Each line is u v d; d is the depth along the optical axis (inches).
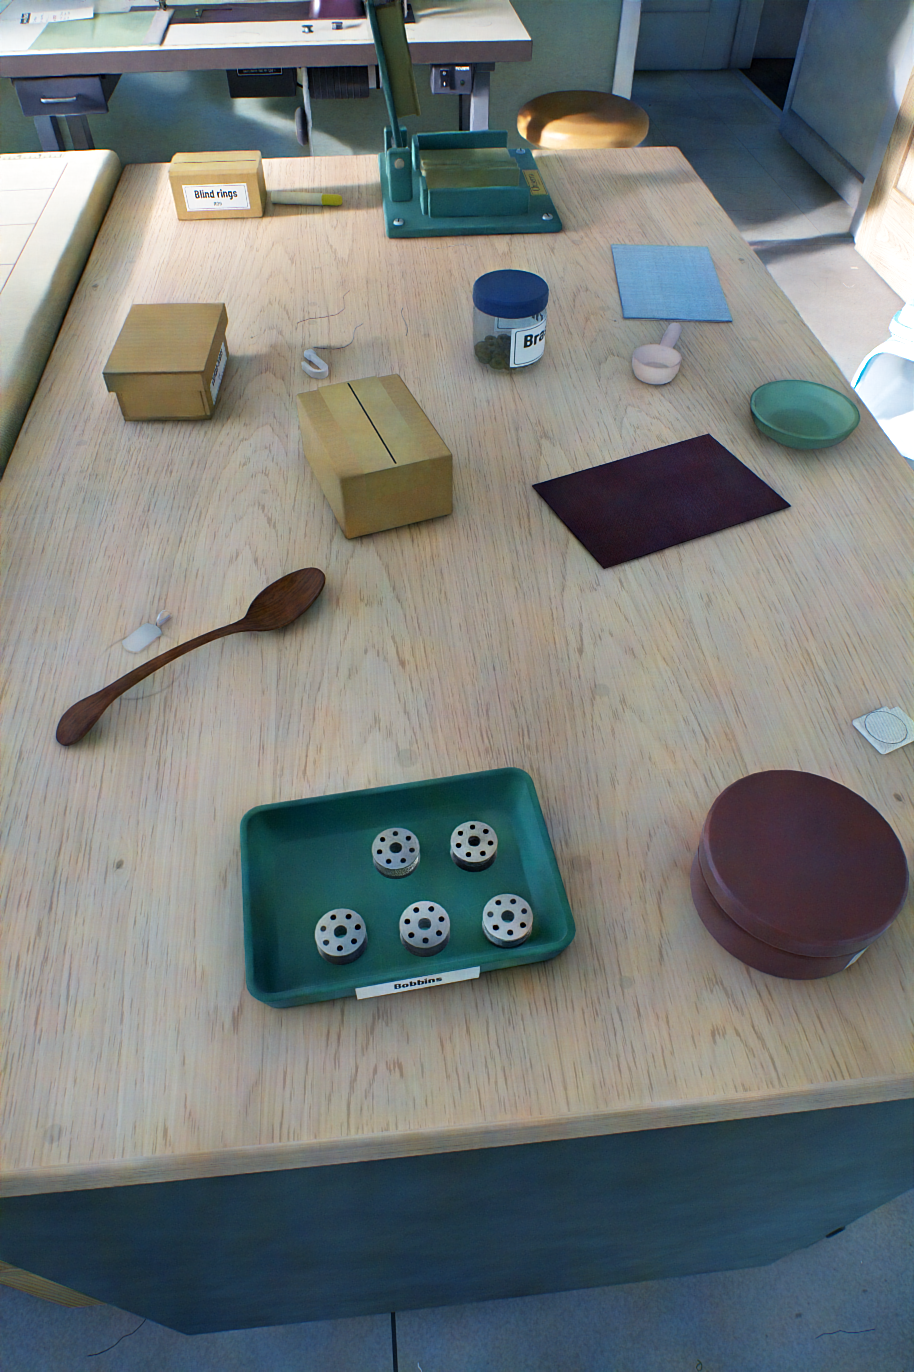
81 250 37.86
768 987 17.36
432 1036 16.72
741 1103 16.10
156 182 43.61
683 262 37.81
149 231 39.85
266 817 19.02
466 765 20.79
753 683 22.49
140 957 17.68
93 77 73.88
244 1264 27.95
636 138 87.90
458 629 23.66
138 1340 40.80
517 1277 36.66
